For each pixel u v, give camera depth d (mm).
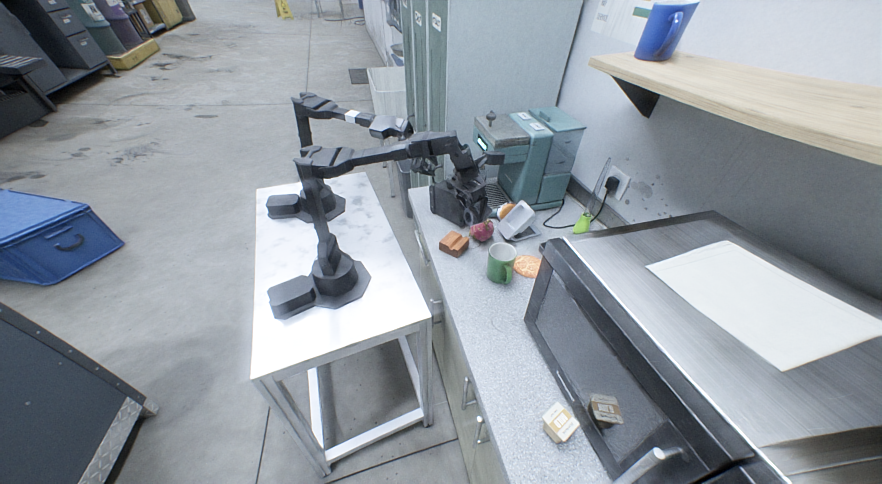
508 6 1043
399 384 1638
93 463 1273
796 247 699
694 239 654
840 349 485
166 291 2074
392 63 5510
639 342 481
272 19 9013
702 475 422
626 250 627
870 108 527
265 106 4459
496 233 1115
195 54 6081
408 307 986
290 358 861
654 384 457
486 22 1052
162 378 1675
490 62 1129
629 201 1051
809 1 650
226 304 2000
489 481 926
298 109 1041
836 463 388
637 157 999
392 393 1606
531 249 1056
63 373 1205
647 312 519
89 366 1286
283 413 971
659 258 612
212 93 4711
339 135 3865
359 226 1279
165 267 2223
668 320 509
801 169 676
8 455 1062
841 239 646
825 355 477
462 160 739
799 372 459
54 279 2115
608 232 667
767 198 726
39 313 1968
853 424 418
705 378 445
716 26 775
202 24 7911
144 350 1786
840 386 450
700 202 847
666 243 644
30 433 1110
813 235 676
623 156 1047
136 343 1817
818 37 642
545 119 1068
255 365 848
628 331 494
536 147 1027
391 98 2360
